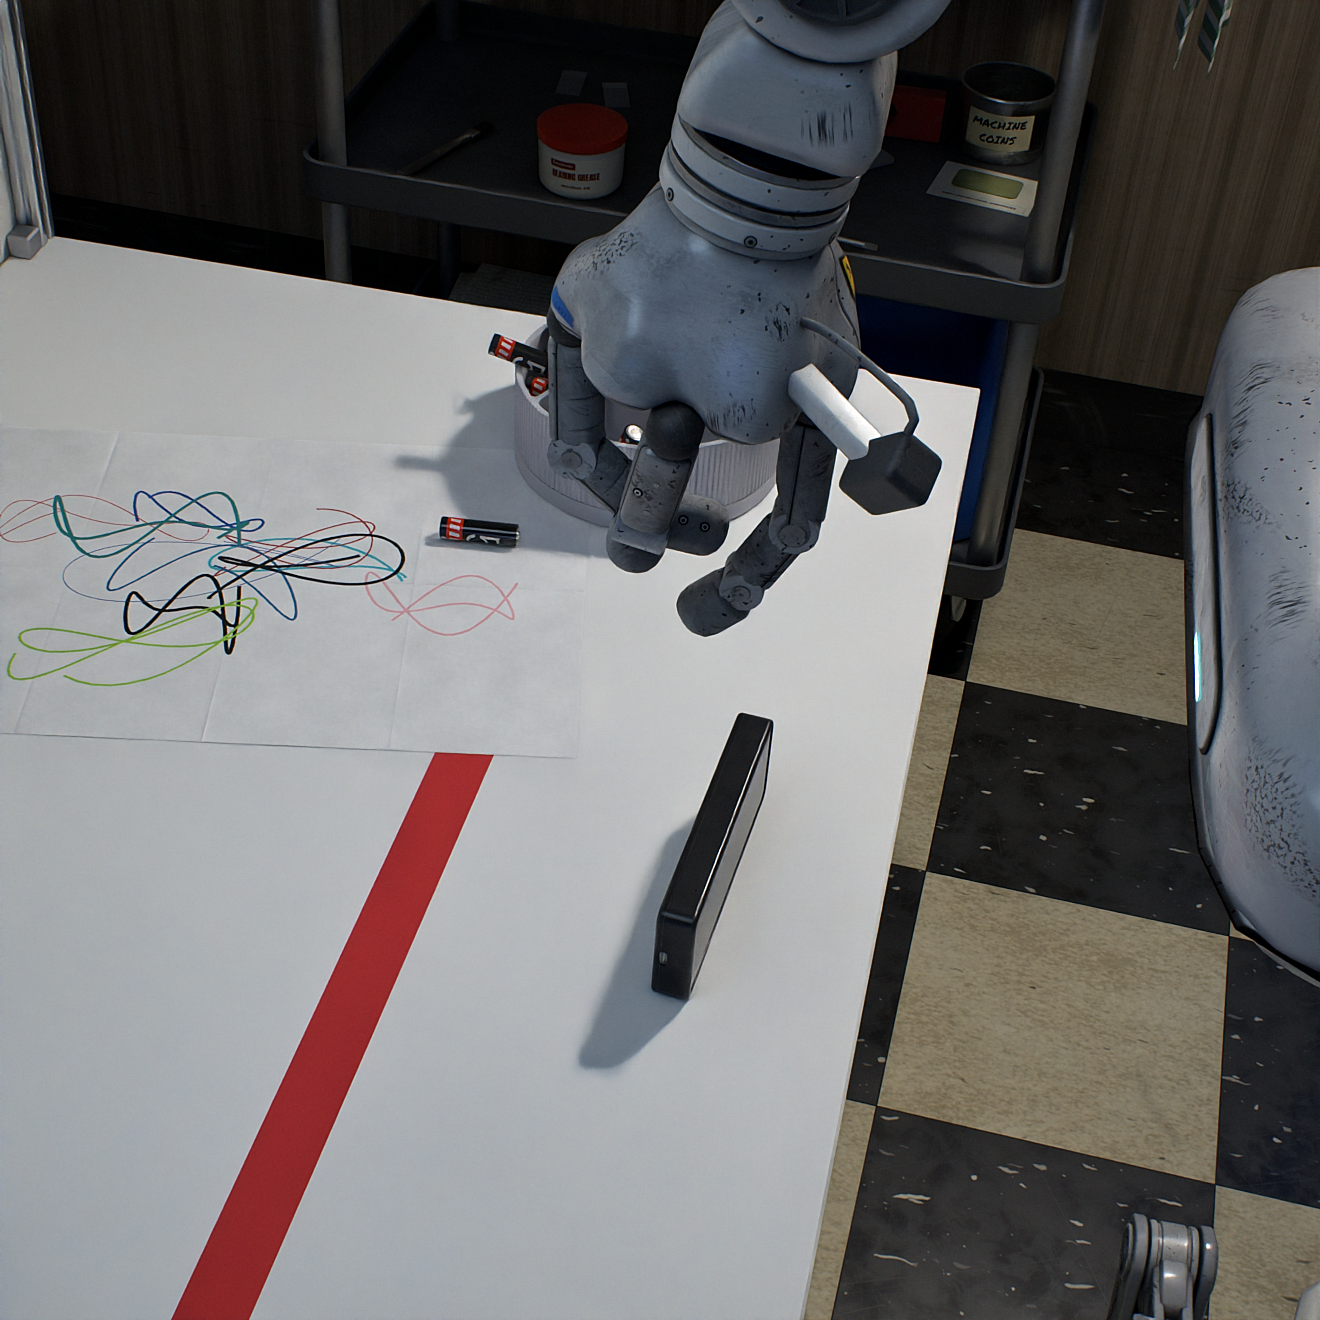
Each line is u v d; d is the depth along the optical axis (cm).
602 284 65.0
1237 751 57.0
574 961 106.5
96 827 111.8
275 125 271.0
